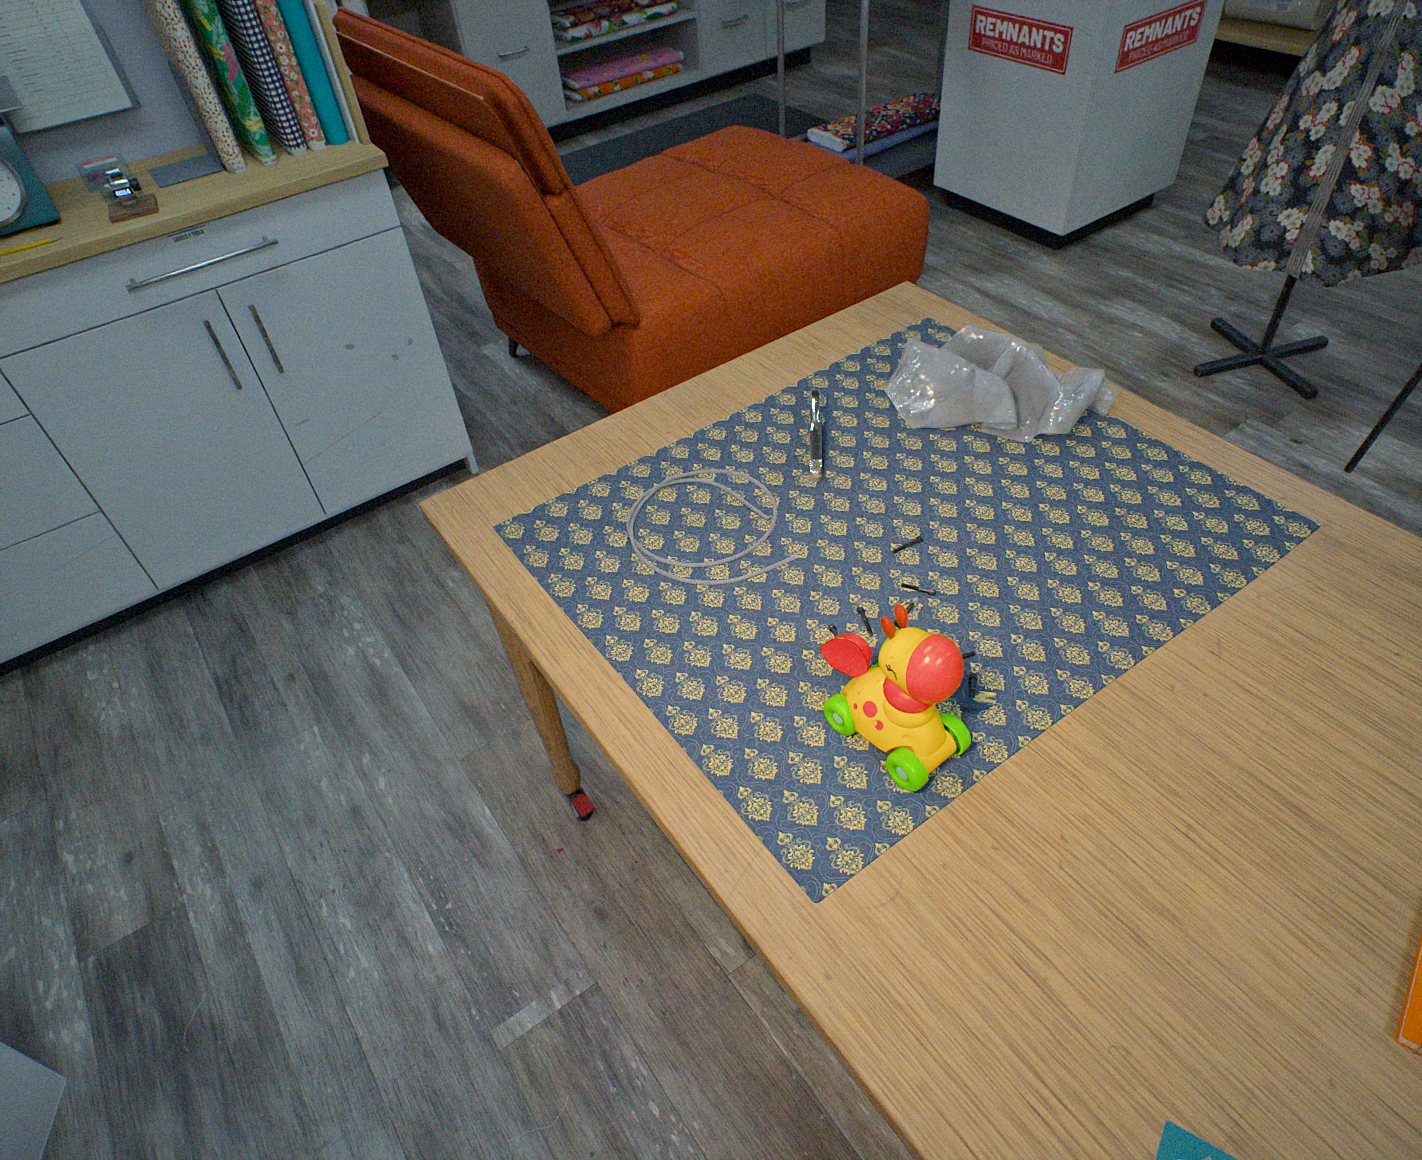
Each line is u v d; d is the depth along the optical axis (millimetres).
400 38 1949
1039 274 3082
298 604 2218
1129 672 959
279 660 2093
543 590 1108
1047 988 742
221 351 1916
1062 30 2760
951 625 1019
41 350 1763
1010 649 989
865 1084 706
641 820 1737
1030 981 747
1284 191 2160
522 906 1632
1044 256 3167
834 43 5025
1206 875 799
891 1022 733
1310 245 2169
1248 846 815
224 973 1582
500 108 1736
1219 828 829
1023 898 797
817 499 1185
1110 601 1027
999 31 2934
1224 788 857
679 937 1572
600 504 1210
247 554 2310
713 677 992
